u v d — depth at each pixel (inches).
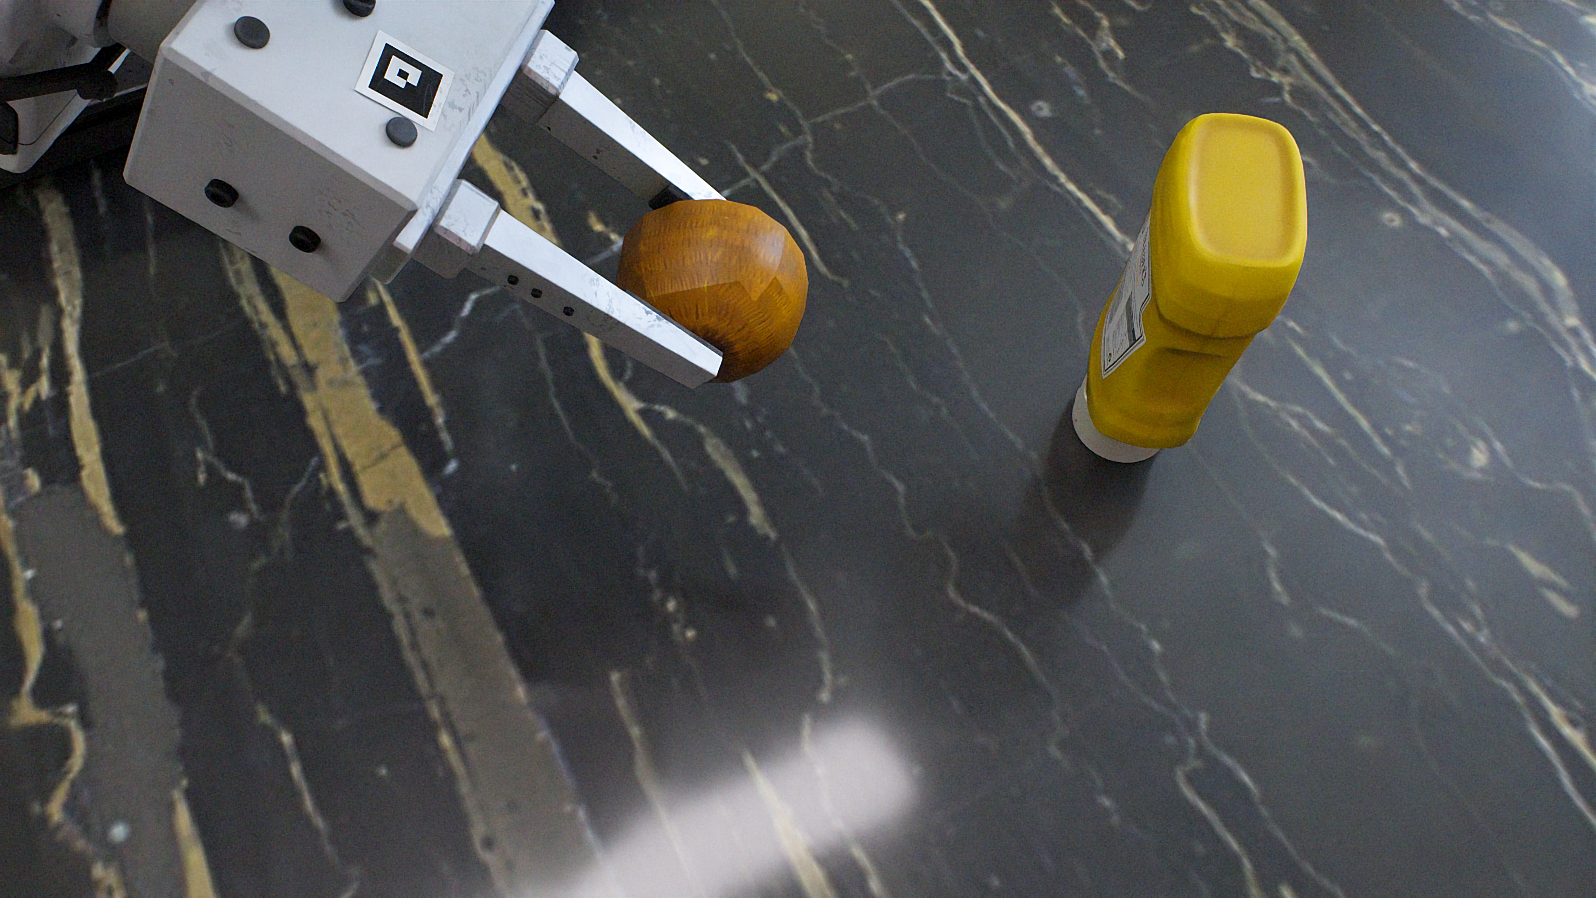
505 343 18.41
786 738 15.04
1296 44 21.80
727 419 17.61
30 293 19.07
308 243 8.85
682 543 16.53
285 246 9.18
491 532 16.66
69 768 14.96
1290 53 21.67
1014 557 16.34
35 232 19.76
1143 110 20.94
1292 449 17.20
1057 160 20.32
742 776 14.79
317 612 16.05
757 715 15.20
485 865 14.27
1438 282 18.80
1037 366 18.04
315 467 17.26
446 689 15.45
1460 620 15.77
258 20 7.80
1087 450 17.24
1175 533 16.51
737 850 14.32
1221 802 14.54
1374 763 14.77
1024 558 16.33
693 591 16.14
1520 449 17.15
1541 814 14.42
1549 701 15.16
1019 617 15.87
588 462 17.25
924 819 14.48
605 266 19.20
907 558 16.36
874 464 17.16
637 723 15.17
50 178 20.41
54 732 15.21
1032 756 14.88
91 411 17.84
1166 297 12.62
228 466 17.29
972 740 15.00
